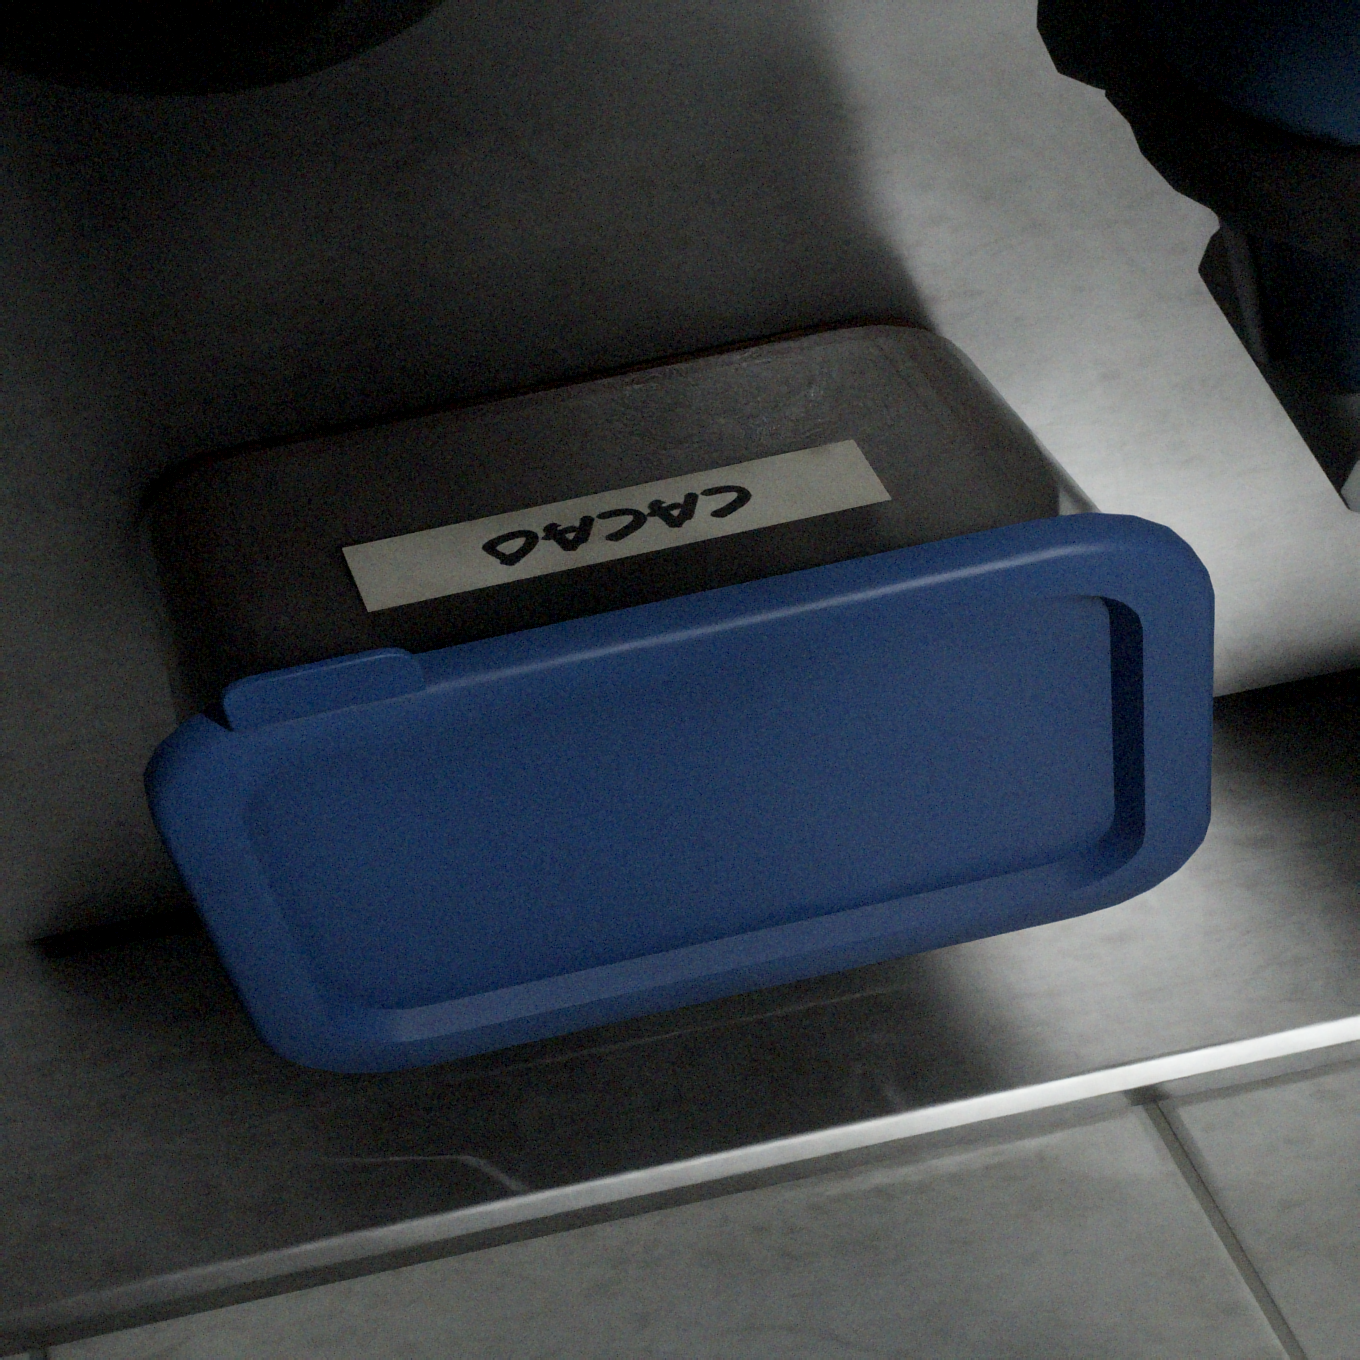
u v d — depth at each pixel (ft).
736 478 1.727
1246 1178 2.026
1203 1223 2.001
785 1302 1.979
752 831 1.805
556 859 1.782
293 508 1.764
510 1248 2.021
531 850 1.770
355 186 1.682
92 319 1.715
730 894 1.852
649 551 1.688
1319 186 0.717
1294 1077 2.080
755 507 1.706
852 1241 2.008
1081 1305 1.964
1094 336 1.915
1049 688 1.759
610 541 1.698
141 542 1.866
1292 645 2.226
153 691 1.979
